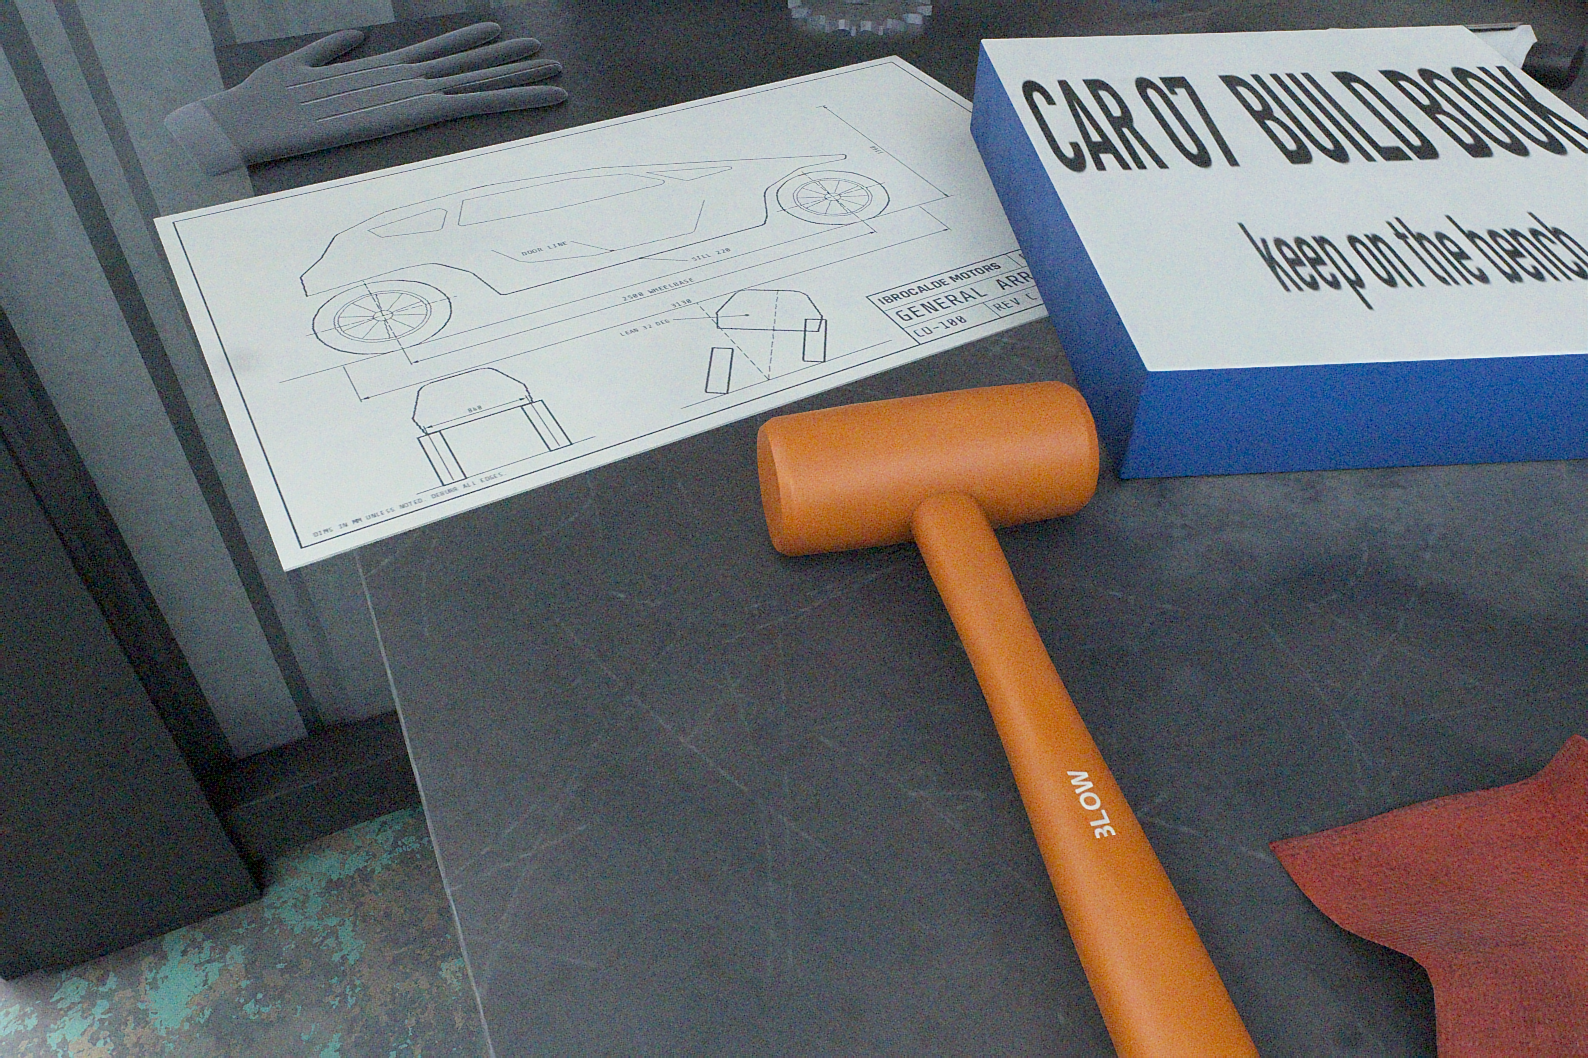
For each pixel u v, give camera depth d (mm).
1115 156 531
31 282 935
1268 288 451
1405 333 429
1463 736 362
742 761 354
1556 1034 285
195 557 1150
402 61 717
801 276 552
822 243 574
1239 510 436
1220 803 344
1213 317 436
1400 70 601
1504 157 531
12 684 1056
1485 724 365
